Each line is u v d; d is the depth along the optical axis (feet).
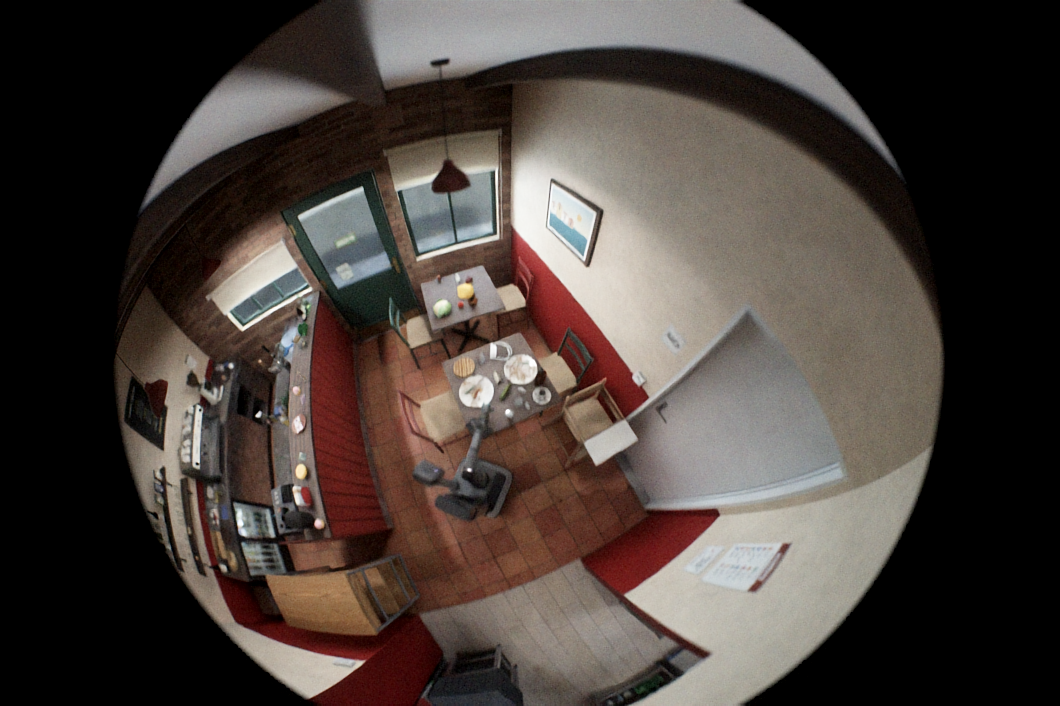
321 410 5.296
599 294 5.612
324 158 3.807
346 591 2.651
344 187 4.868
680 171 2.472
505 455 7.748
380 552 5.504
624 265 4.466
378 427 7.900
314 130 2.964
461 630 4.276
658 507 5.970
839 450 1.276
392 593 4.248
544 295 8.523
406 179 5.649
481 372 6.622
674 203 2.858
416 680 1.727
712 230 2.515
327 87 0.526
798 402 2.168
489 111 4.915
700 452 4.442
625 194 3.612
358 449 6.522
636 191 3.370
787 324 1.957
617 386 6.295
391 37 0.545
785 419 2.416
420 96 3.754
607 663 3.402
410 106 3.890
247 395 6.264
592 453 5.545
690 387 4.340
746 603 1.043
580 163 4.163
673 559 3.240
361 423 7.582
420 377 9.113
